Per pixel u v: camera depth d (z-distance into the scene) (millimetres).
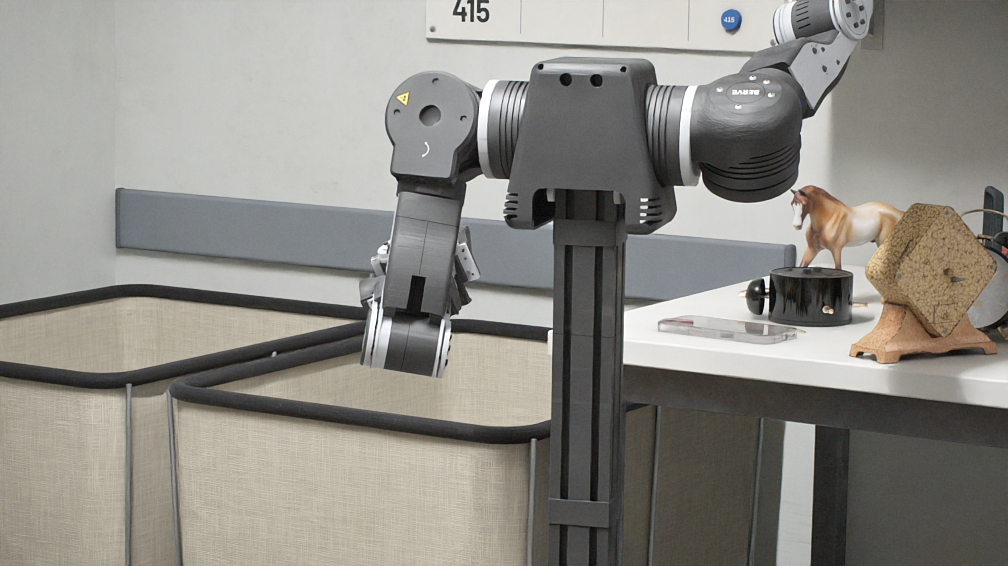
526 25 3766
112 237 4233
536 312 3827
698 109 2413
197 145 4129
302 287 4050
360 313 3933
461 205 2478
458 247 2780
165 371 3395
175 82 4138
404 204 2470
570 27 3728
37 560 3424
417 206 2470
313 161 4011
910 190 3490
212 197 4103
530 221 2449
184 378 3305
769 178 2420
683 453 3382
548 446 3064
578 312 2480
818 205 3093
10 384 3406
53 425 3374
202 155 4126
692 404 2867
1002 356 2780
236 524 3235
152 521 3421
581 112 2422
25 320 3955
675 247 3668
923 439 3521
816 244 3117
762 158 2404
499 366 3819
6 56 3976
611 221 2458
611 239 2461
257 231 4060
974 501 3491
